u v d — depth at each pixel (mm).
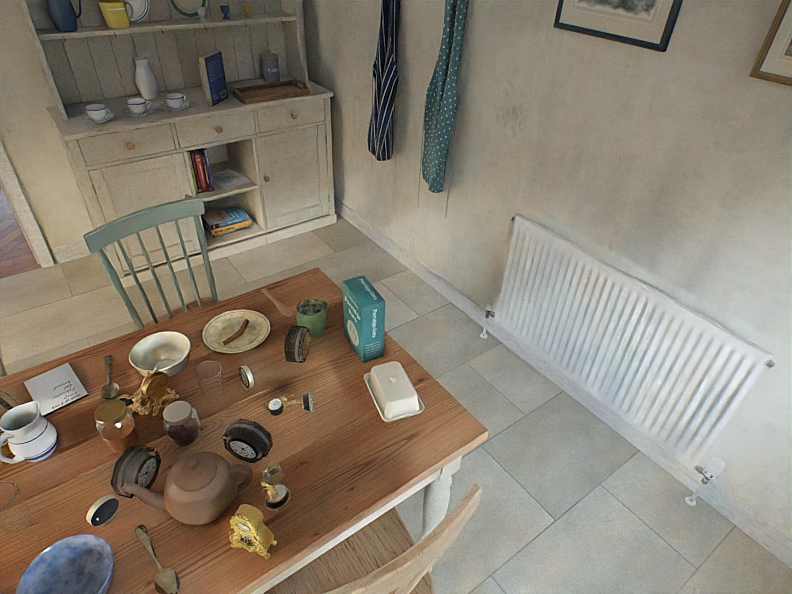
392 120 2730
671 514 1916
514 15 1933
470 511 993
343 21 2838
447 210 2660
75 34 2384
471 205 2496
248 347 1424
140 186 2664
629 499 1958
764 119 1402
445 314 2803
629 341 1931
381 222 3242
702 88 1500
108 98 2754
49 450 1136
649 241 1800
